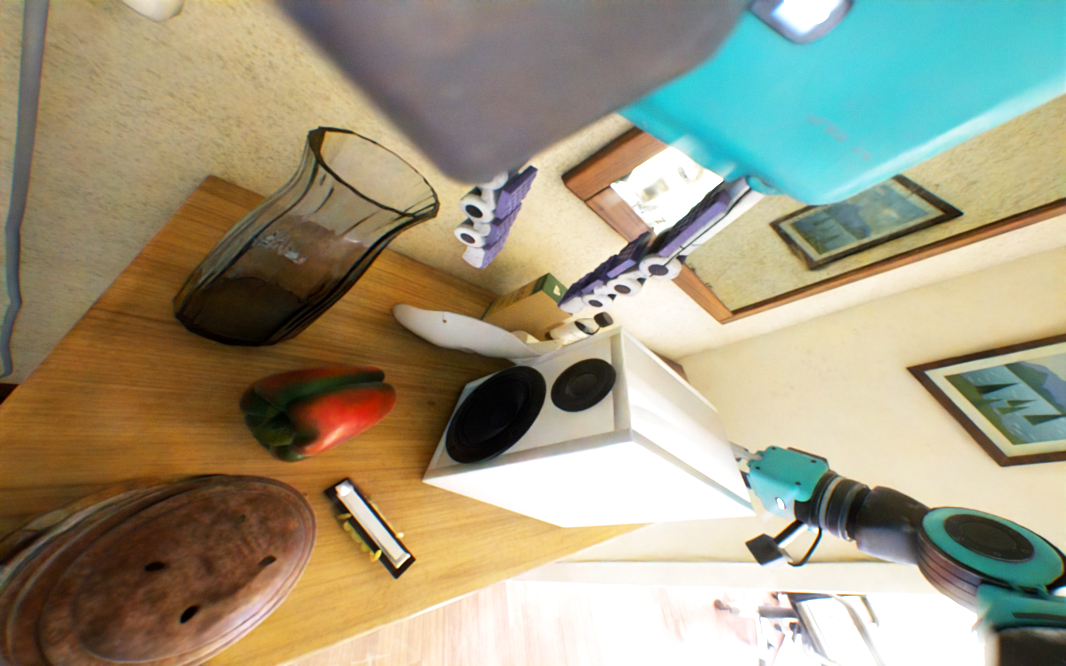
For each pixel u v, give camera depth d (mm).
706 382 951
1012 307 665
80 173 301
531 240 456
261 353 265
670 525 857
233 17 222
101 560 74
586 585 1459
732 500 272
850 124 55
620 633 1454
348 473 264
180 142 288
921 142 53
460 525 307
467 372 416
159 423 205
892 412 704
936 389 670
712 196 97
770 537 307
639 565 849
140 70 241
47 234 355
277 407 210
